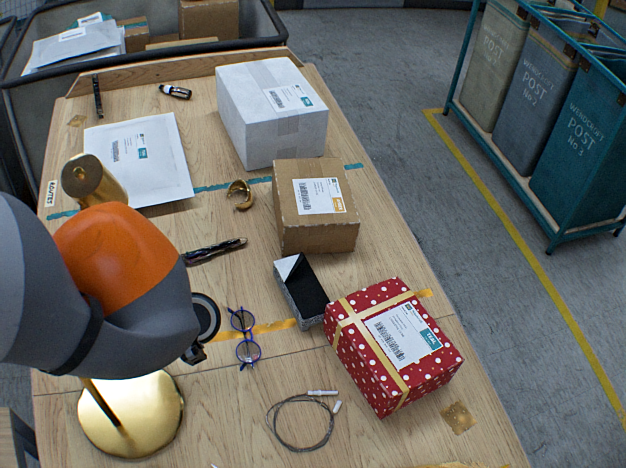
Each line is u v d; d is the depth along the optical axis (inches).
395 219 43.30
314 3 149.90
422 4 160.92
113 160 41.60
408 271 39.57
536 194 91.85
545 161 87.64
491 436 30.58
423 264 40.19
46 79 52.87
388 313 32.50
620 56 76.87
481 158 106.08
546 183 88.61
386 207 44.18
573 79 78.44
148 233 17.45
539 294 82.15
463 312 78.41
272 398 31.41
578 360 73.44
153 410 29.44
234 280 37.43
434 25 152.78
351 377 32.91
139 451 27.42
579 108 76.13
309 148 46.61
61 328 12.81
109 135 43.86
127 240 16.57
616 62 74.67
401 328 31.81
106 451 27.00
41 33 70.54
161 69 53.57
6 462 23.90
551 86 81.44
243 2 80.36
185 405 30.37
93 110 50.44
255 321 35.22
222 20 70.30
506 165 97.95
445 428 30.87
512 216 94.66
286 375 32.63
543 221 88.77
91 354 14.04
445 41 145.03
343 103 114.76
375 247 40.94
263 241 40.26
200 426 29.53
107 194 23.04
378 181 46.40
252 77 46.65
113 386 30.12
